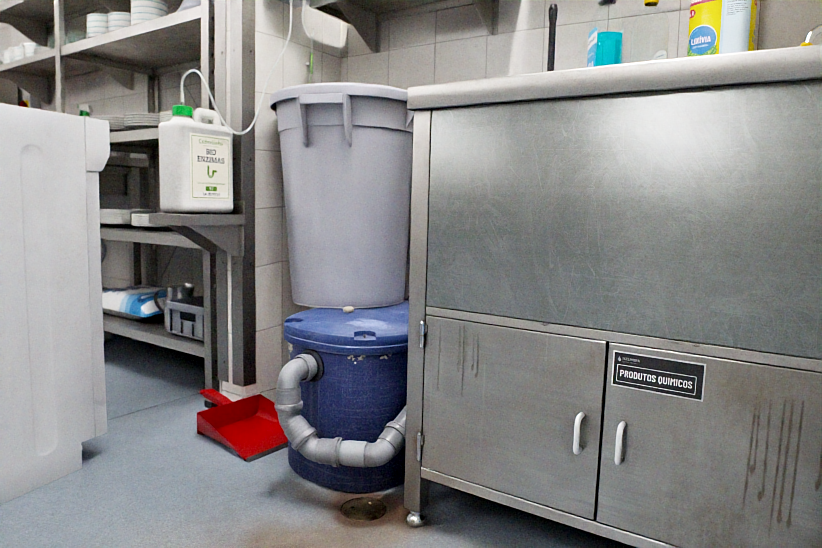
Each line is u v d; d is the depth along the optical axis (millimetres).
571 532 1204
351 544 1143
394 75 1904
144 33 1943
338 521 1226
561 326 998
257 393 1830
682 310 887
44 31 3156
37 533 1138
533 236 1014
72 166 1352
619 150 921
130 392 2006
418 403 1179
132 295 2270
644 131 898
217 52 1725
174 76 2559
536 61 1632
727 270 848
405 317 1513
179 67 2510
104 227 2332
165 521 1203
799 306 800
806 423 805
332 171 1550
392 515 1256
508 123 1023
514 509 1294
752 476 849
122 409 1840
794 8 1284
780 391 821
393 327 1385
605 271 948
